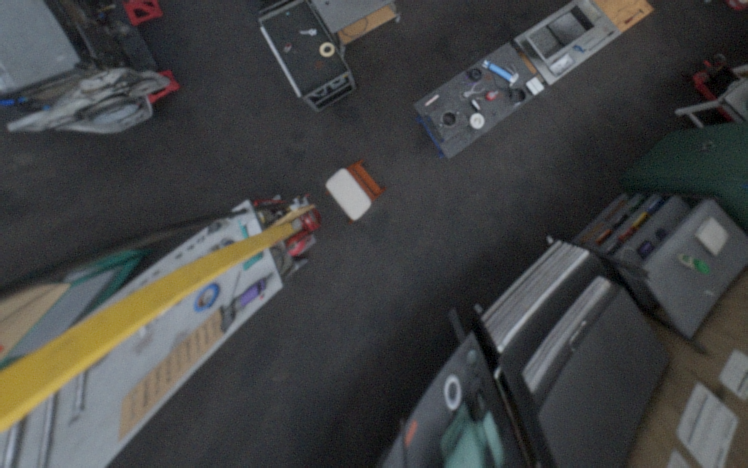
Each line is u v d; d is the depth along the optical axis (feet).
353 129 15.107
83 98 12.062
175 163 14.013
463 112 13.078
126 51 13.920
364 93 15.690
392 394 12.529
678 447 9.090
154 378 10.064
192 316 10.477
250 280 10.735
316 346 12.657
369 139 15.035
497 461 9.496
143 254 12.779
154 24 15.795
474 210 14.511
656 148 15.746
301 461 12.111
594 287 10.692
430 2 17.635
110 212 13.449
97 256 3.732
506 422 10.365
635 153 16.074
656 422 9.504
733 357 9.495
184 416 12.218
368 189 13.125
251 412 12.252
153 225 13.362
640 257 11.558
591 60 17.472
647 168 14.467
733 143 12.198
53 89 11.572
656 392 9.822
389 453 10.011
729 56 18.409
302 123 14.975
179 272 5.438
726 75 17.276
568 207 14.949
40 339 11.988
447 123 12.874
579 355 9.590
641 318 10.017
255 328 12.684
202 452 12.089
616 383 9.565
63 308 12.131
